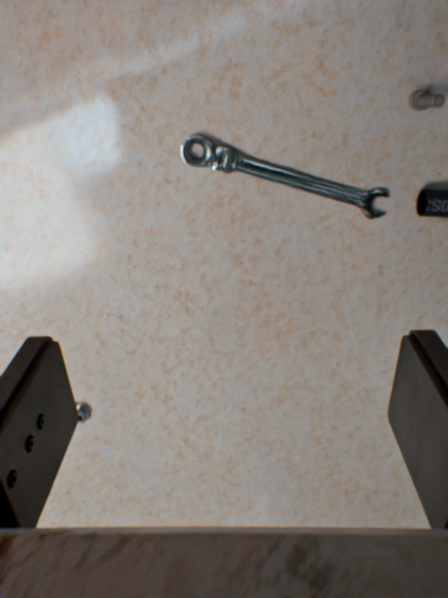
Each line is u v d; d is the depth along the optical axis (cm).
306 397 41.6
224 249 35.7
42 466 10.7
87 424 42.7
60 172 33.2
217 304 37.7
